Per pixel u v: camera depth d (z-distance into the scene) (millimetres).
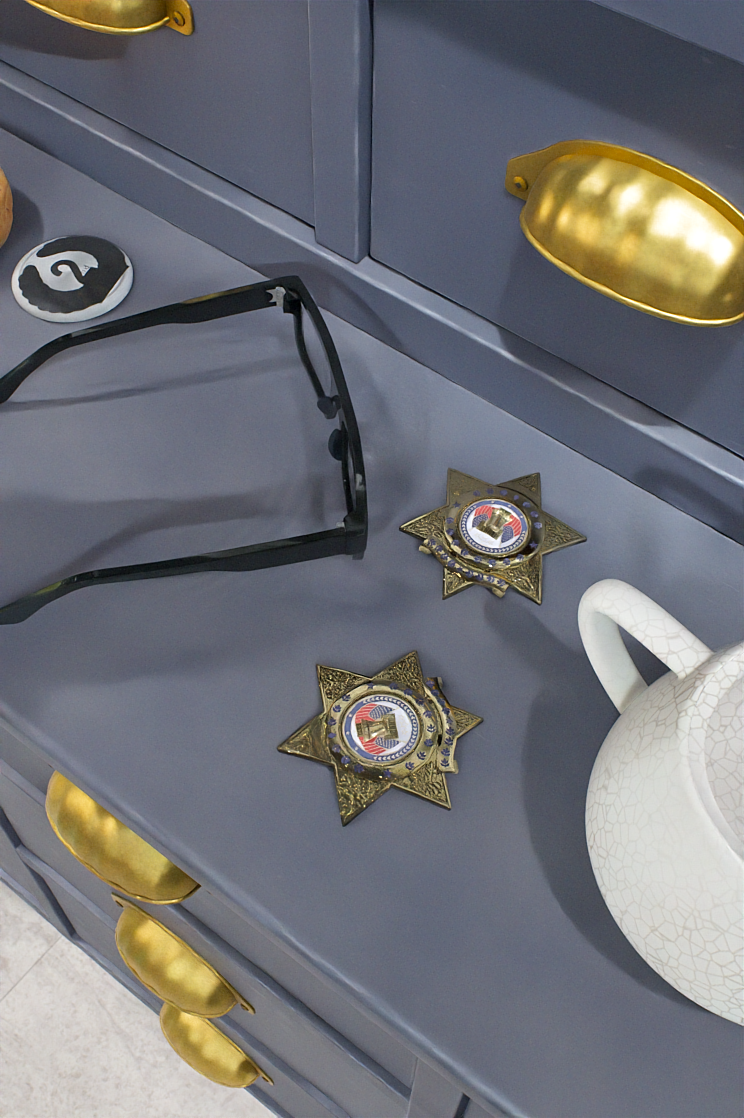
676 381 485
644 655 482
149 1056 1127
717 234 415
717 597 497
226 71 529
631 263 423
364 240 546
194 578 499
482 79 444
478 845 437
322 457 535
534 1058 397
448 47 444
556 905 425
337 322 581
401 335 560
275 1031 759
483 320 535
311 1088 818
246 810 444
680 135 407
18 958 1176
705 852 355
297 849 436
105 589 496
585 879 431
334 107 493
